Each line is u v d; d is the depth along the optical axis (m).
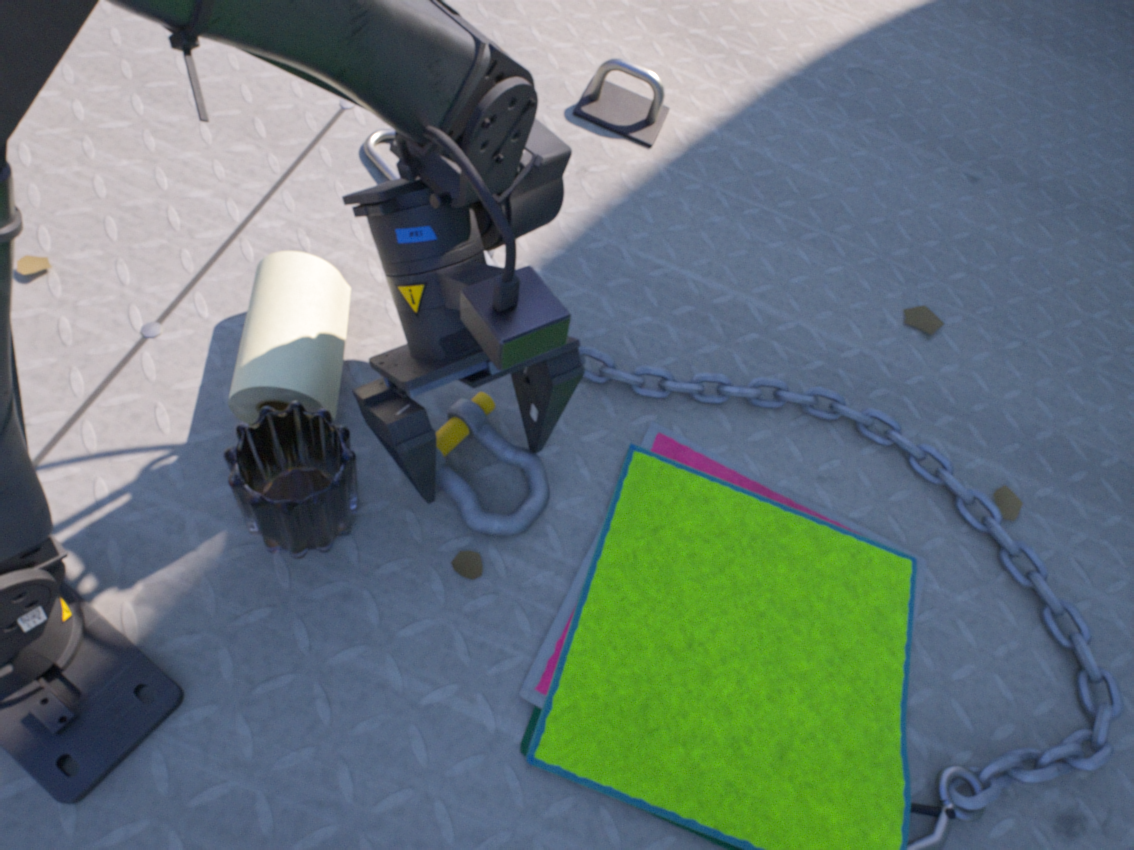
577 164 0.743
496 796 0.457
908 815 0.479
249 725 0.449
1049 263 0.820
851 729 0.512
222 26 0.231
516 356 0.376
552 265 0.673
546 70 0.803
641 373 0.611
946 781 0.503
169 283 0.583
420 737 0.464
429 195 0.417
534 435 0.548
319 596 0.492
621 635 0.511
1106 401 0.734
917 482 0.640
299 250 0.623
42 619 0.373
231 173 0.647
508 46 0.809
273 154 0.667
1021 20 1.071
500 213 0.336
